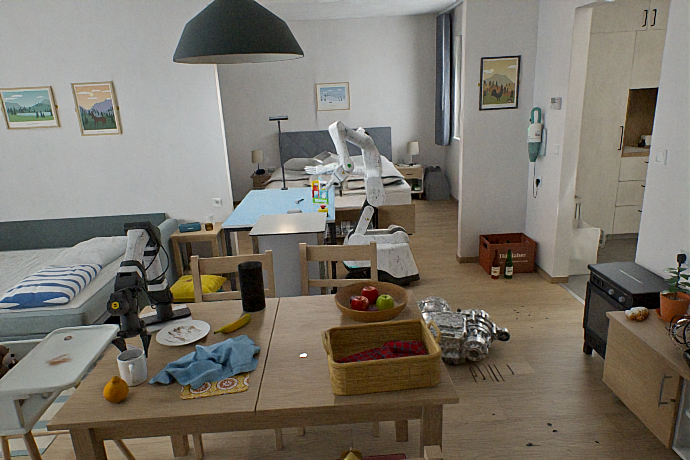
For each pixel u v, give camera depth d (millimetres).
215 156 4194
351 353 1657
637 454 2159
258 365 1628
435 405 1449
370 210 3998
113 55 3933
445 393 1430
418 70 7004
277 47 1356
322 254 2553
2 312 2886
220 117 4104
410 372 1442
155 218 4297
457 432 2346
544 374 2772
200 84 4020
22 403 1769
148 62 3958
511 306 3629
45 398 1798
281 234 2709
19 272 3566
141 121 4089
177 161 4195
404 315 1930
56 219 4268
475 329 2882
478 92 4119
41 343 1859
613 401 2510
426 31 6857
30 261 3805
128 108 4055
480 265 4476
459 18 6225
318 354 1677
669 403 2017
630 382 2278
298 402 1423
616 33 4383
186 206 4312
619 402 2505
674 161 2507
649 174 2706
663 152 2569
